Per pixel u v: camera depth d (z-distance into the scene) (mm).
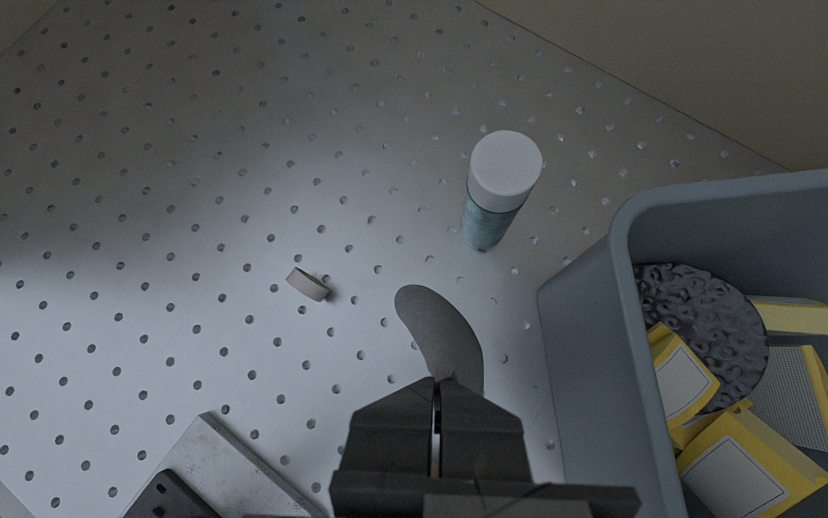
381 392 413
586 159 463
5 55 538
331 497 82
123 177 486
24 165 496
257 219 465
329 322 432
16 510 405
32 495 405
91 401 432
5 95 523
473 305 430
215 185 478
